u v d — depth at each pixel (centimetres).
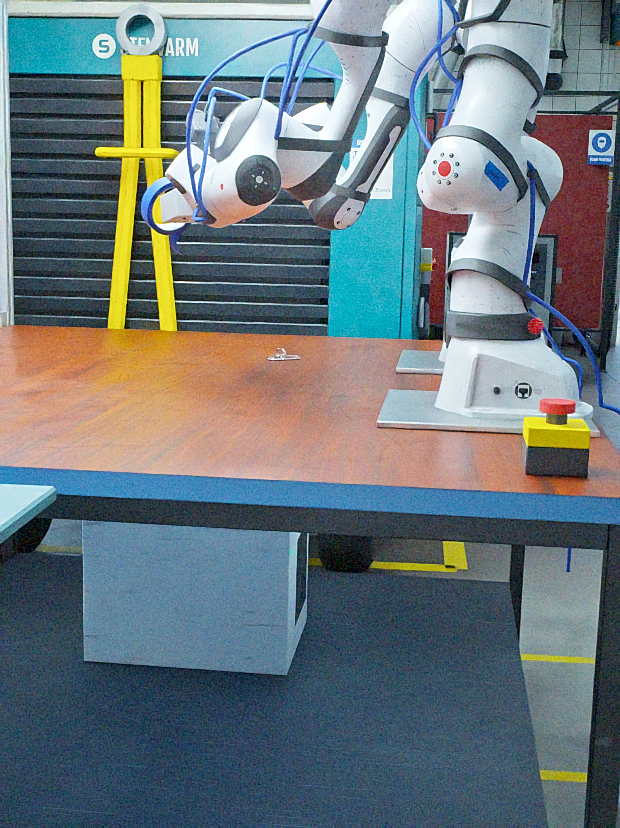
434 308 847.3
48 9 287.2
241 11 283.2
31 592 256.0
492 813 165.3
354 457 133.0
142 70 282.7
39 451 132.0
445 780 174.7
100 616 215.6
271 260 299.1
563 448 125.2
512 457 135.2
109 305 301.3
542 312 762.4
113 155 280.0
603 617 120.0
